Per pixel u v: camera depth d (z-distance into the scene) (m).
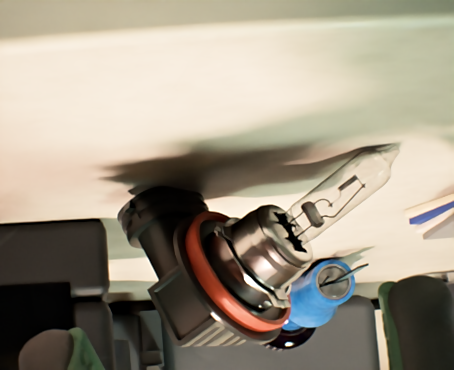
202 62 0.138
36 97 0.147
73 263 0.248
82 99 0.150
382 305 0.179
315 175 0.223
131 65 0.136
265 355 0.491
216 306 0.201
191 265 0.204
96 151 0.183
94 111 0.157
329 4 0.129
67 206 0.234
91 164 0.193
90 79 0.141
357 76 0.150
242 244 0.204
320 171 0.219
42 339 0.188
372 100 0.165
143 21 0.127
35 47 0.127
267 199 0.247
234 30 0.128
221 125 0.173
